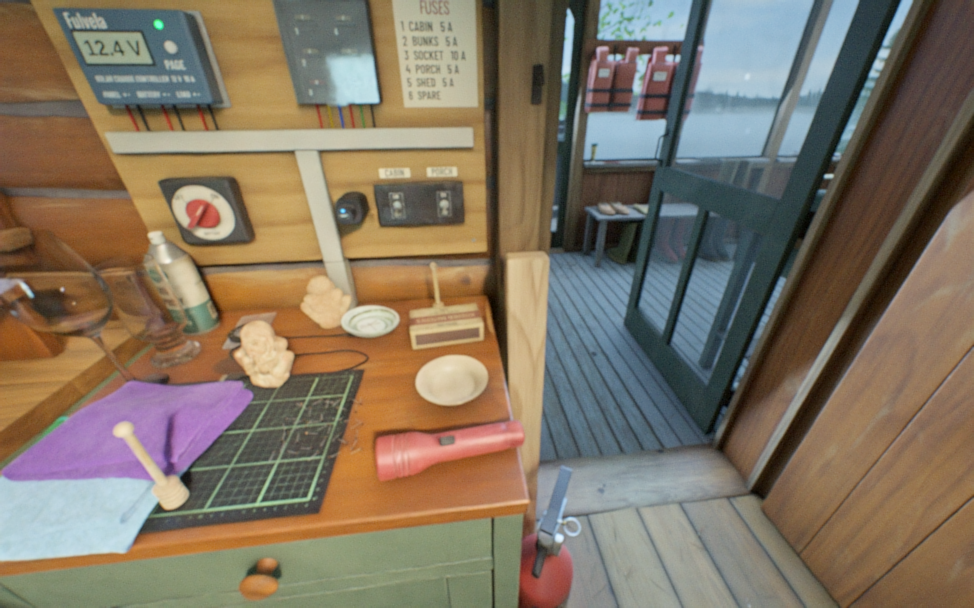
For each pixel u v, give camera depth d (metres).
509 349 0.632
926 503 0.777
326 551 0.395
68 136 0.540
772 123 3.049
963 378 0.705
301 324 0.655
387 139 0.556
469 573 0.458
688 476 1.334
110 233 0.612
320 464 0.395
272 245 0.633
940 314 0.731
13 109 0.523
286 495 0.364
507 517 0.402
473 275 0.734
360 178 0.594
